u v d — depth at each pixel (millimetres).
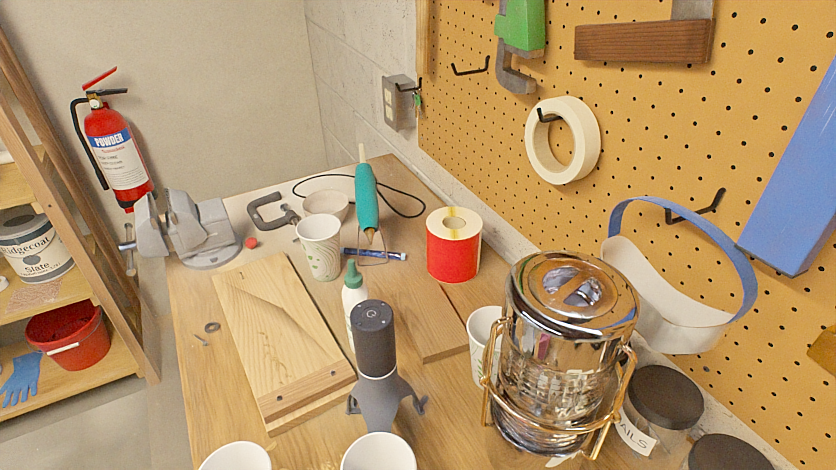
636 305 417
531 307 418
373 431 579
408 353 748
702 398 541
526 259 470
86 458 1575
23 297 1474
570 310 412
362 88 1371
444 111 930
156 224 841
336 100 1643
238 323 788
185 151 1740
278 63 1719
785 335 457
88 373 1701
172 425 1658
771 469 475
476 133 849
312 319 789
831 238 398
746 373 507
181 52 1563
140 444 1606
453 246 813
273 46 1680
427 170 1139
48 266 1507
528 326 414
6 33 1344
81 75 1475
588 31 535
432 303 807
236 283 867
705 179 483
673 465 594
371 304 524
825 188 351
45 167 1427
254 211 1058
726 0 416
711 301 520
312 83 1815
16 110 1449
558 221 715
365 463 544
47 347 1591
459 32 802
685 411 530
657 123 514
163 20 1493
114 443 1613
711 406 590
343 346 765
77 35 1417
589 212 649
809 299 428
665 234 548
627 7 504
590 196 639
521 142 739
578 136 578
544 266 458
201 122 1710
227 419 670
